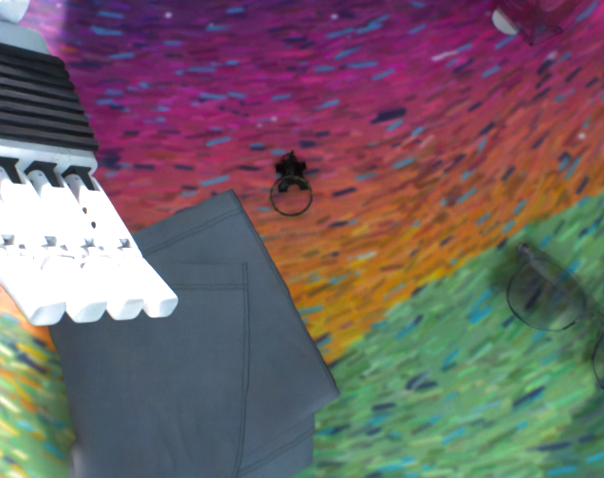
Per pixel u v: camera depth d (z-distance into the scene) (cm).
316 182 63.8
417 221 63.0
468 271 61.9
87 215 40.2
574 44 67.0
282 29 67.4
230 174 64.0
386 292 61.5
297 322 60.7
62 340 59.2
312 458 57.9
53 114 40.7
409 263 62.1
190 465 56.2
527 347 60.4
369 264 62.1
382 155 64.4
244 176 64.0
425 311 61.1
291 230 62.8
